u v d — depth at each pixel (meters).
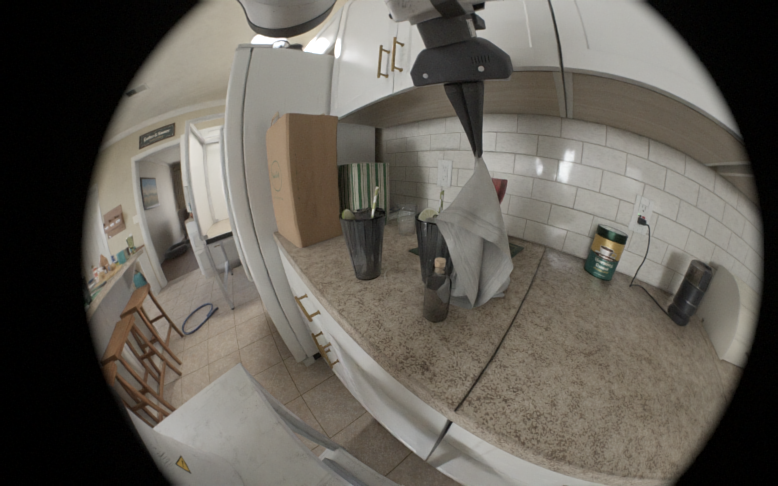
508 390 0.175
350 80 0.518
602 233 0.373
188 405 0.102
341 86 0.561
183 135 0.878
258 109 0.429
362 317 0.284
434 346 0.240
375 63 0.423
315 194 0.507
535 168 0.535
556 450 0.097
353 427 0.704
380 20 0.327
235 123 0.385
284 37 0.078
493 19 0.188
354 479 0.354
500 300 0.332
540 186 0.546
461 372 0.203
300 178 0.446
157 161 1.343
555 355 0.211
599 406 0.124
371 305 0.312
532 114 0.465
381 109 0.569
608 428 0.093
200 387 0.538
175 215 2.763
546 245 0.597
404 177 0.923
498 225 0.251
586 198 0.455
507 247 0.257
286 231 0.553
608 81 0.144
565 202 0.507
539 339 0.242
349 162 0.849
